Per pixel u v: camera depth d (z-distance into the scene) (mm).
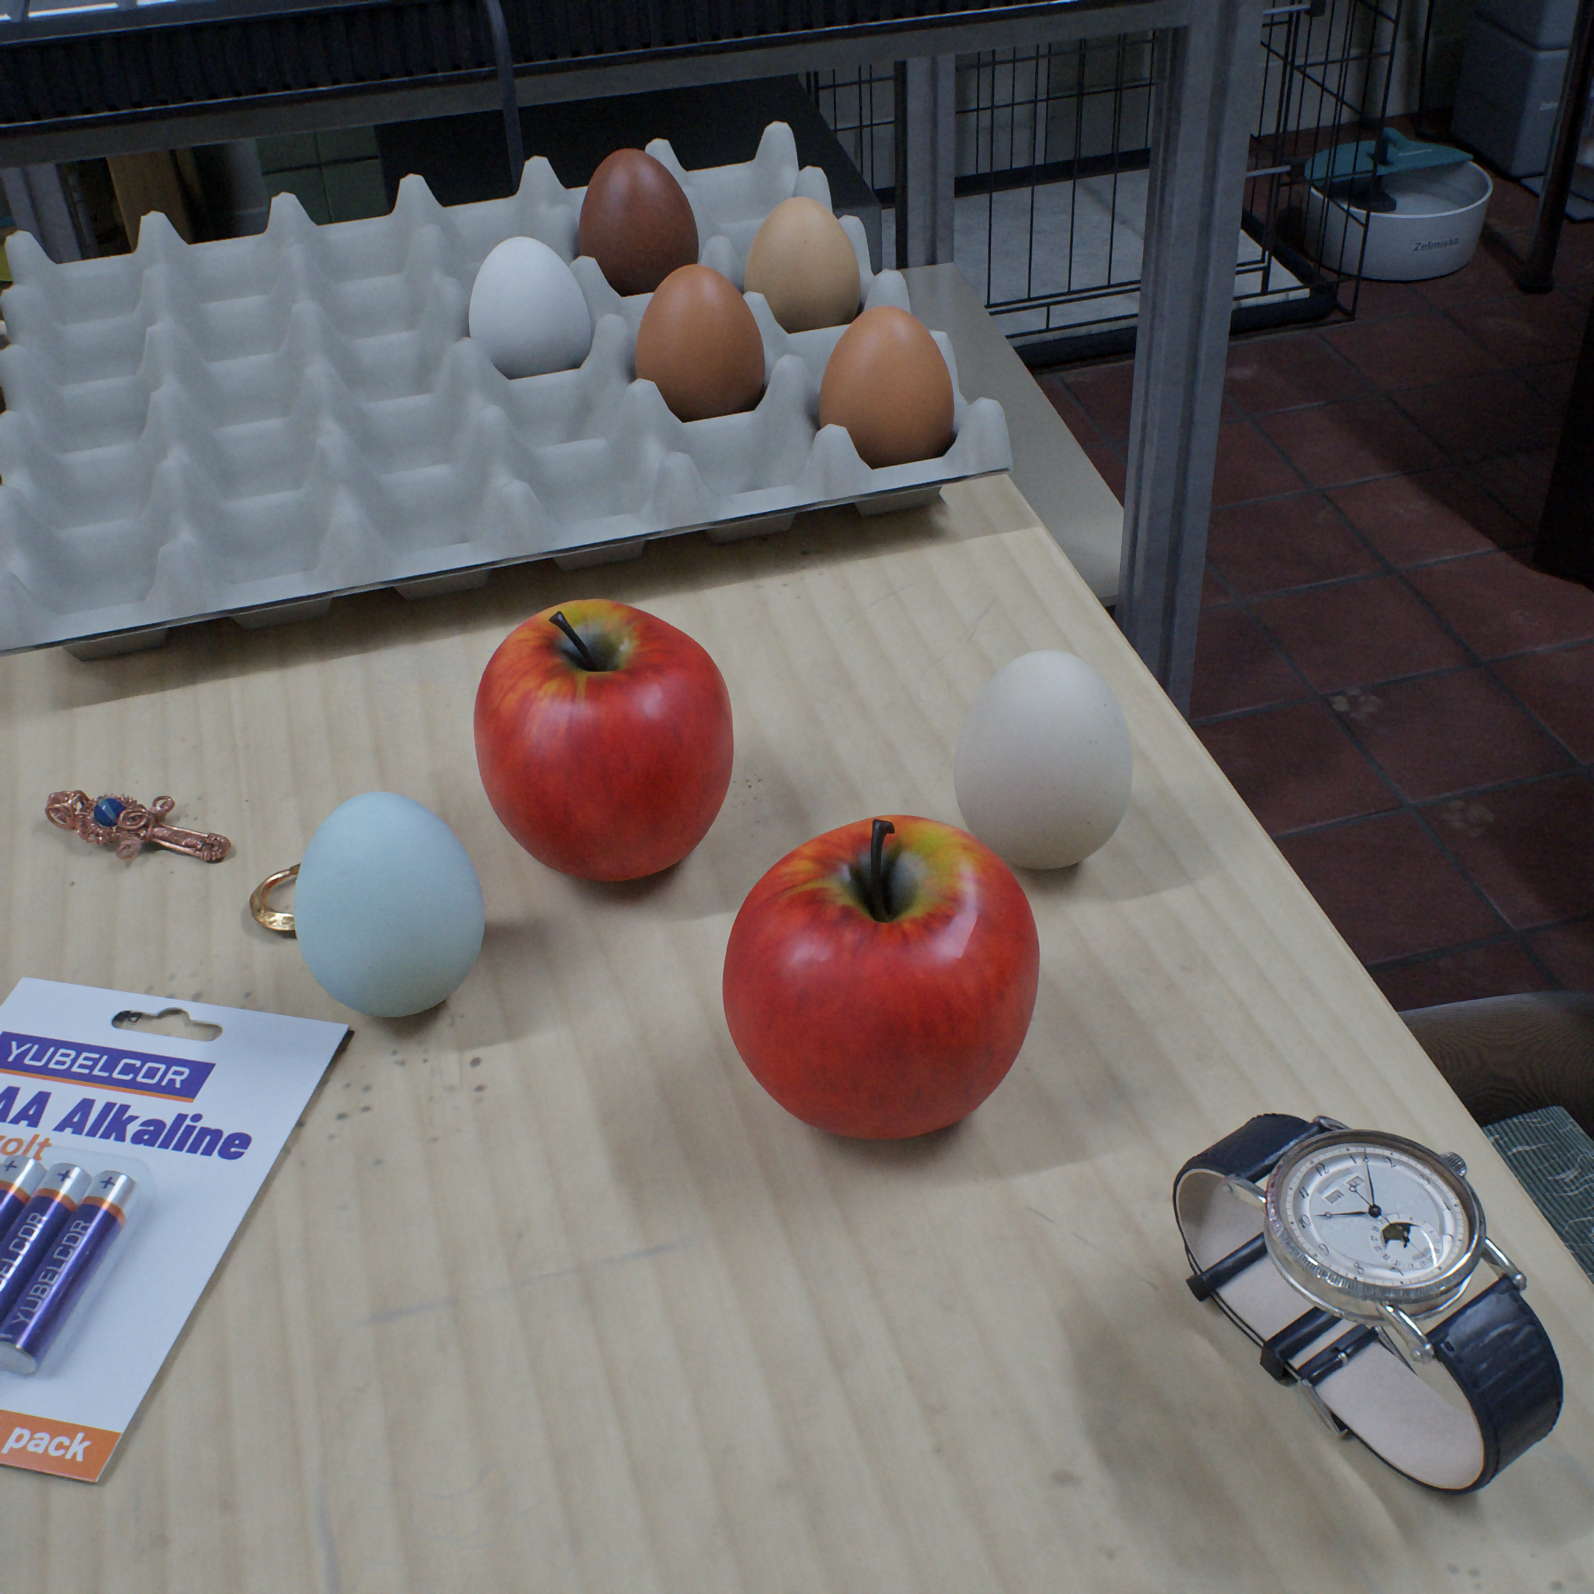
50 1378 388
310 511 604
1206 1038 449
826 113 2534
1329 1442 369
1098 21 1131
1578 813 1599
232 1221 416
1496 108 2546
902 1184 420
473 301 657
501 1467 372
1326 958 468
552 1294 402
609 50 1039
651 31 1038
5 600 542
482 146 1399
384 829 429
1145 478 1349
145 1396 387
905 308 671
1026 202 2514
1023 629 576
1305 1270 339
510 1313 399
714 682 477
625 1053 453
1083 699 458
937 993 391
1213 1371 382
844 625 582
